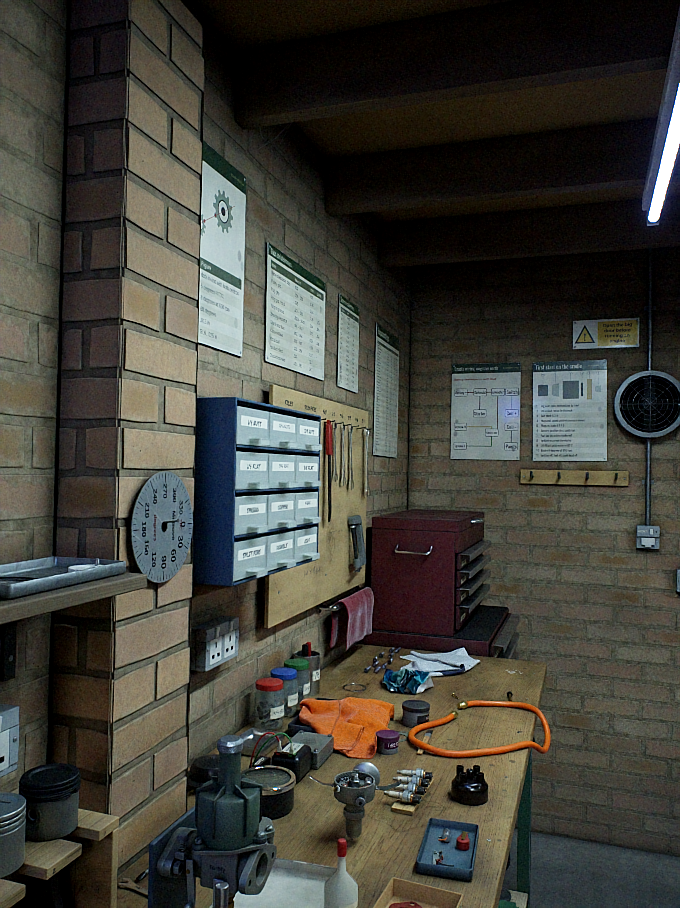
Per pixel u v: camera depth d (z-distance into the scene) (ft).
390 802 4.433
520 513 10.284
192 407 4.218
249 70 5.410
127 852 3.668
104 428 3.579
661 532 9.694
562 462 10.117
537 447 10.208
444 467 10.642
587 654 9.952
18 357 3.412
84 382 3.624
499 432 10.380
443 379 10.678
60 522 3.664
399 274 10.203
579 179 6.531
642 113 6.272
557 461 10.143
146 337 3.765
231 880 2.603
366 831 4.071
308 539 5.434
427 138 6.823
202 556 4.345
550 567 10.137
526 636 10.219
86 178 3.663
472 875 3.604
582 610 9.989
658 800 9.630
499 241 8.695
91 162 3.656
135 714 3.740
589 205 8.378
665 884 8.892
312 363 6.973
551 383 10.168
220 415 4.329
